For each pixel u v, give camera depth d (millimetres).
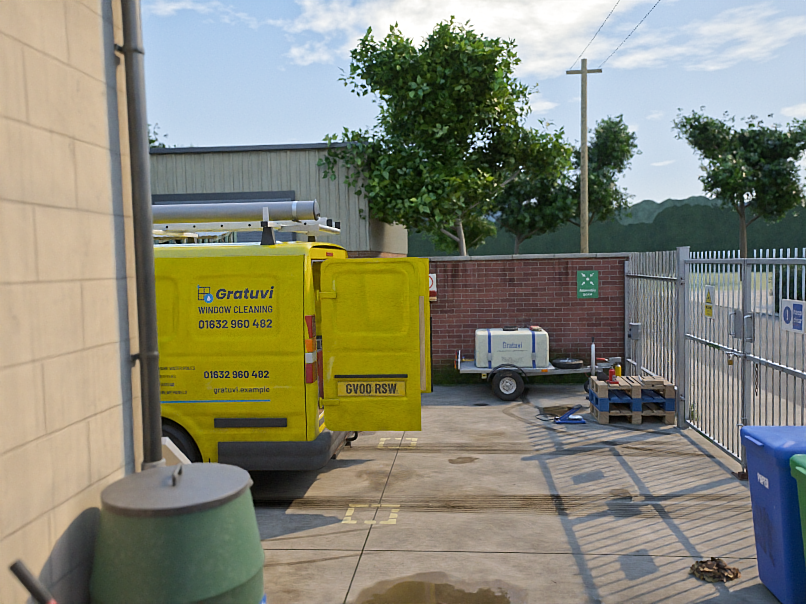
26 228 1979
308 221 6077
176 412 5190
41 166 2055
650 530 4681
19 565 1637
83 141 2280
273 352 5107
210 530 2096
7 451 1886
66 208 2175
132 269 2590
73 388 2196
